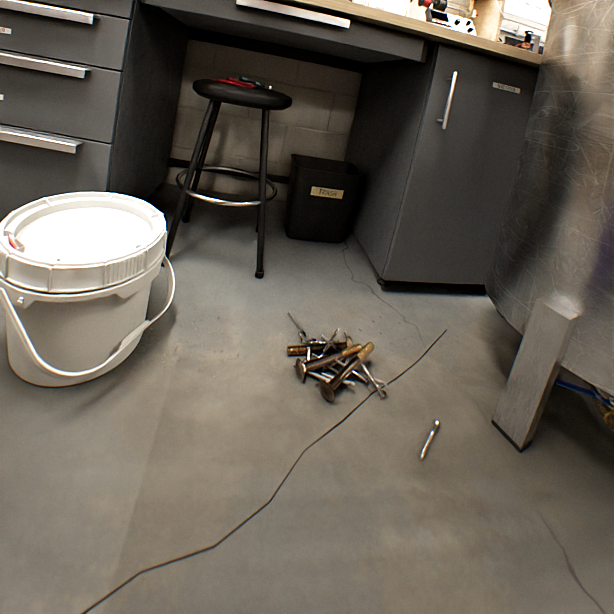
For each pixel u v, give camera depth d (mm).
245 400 545
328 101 1591
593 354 487
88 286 469
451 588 335
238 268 967
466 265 989
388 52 877
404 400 598
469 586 338
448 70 907
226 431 483
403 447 503
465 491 445
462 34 849
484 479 465
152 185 1252
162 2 784
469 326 862
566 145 586
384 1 1077
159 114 1194
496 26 1389
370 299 928
